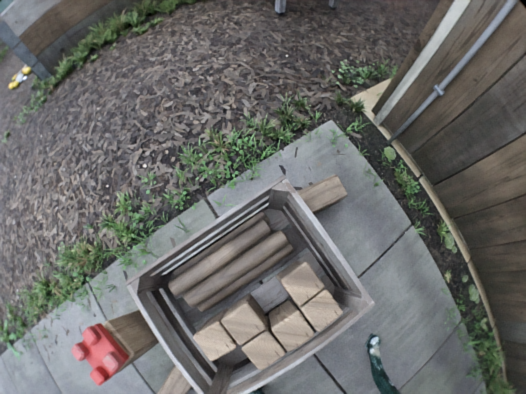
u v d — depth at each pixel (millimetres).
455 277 574
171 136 693
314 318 411
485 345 468
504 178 336
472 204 477
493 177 370
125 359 286
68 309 539
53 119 744
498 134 306
